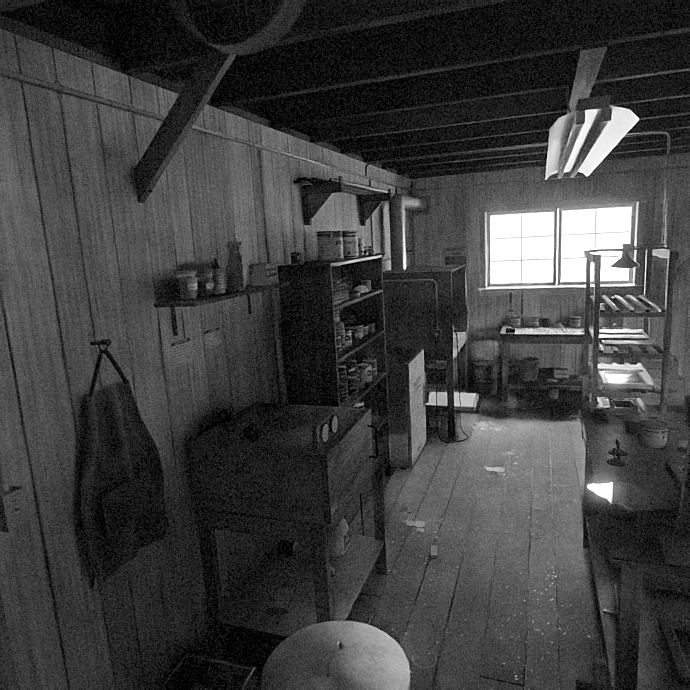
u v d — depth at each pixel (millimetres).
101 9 1991
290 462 2211
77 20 1889
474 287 6625
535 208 6205
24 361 1683
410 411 4423
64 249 1820
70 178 1847
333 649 1717
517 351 6599
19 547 1673
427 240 6707
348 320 4188
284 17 1139
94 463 1883
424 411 4962
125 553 2032
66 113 1821
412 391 4484
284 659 1760
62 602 1827
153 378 2246
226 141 2746
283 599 2622
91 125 1923
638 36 1990
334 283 3544
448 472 4468
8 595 1640
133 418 2079
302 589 2728
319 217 3908
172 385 2363
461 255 6602
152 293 2235
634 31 1988
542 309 6408
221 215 2710
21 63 1662
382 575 3160
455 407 5284
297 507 2242
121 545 2019
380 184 5378
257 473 2277
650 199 5820
